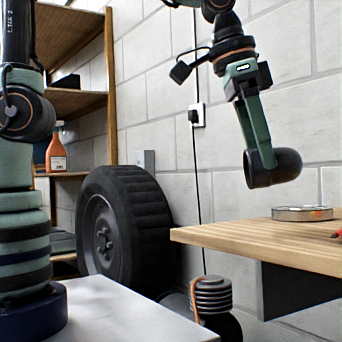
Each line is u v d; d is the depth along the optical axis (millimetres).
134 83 1894
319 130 1031
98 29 2196
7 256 509
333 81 992
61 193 2914
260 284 625
